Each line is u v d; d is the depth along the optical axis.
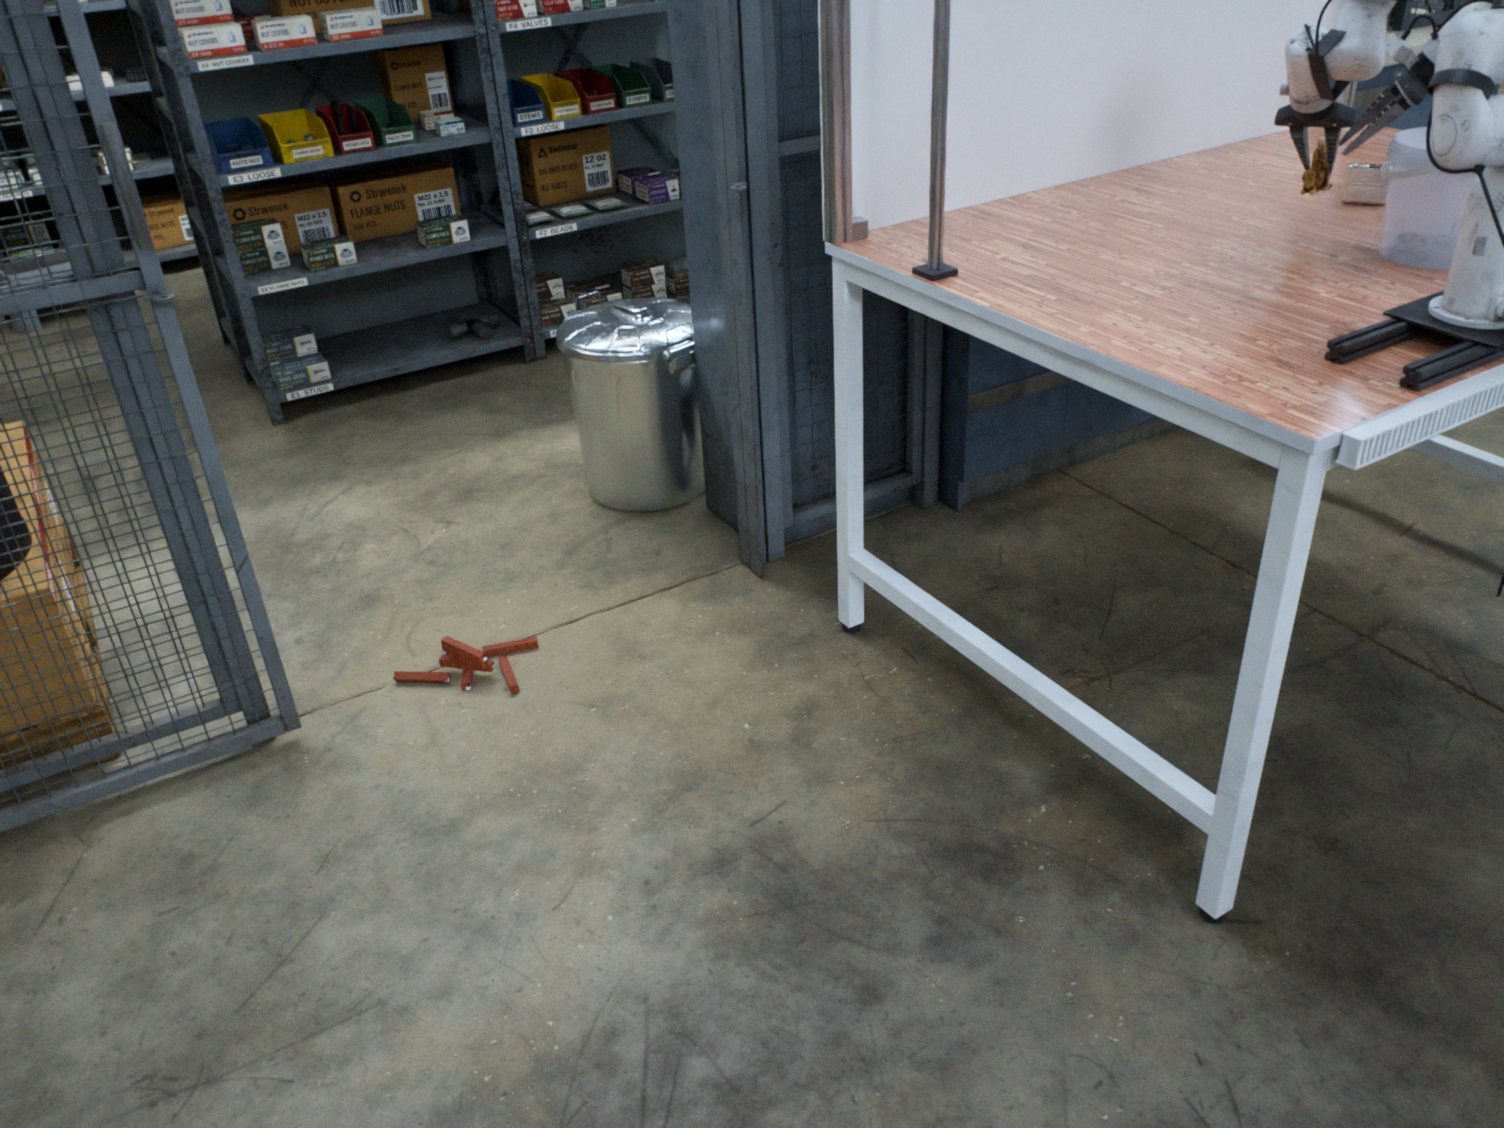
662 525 3.347
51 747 2.549
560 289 4.498
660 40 4.622
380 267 3.998
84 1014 2.038
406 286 4.536
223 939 2.162
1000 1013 1.952
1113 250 2.285
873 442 3.232
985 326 2.098
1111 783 2.391
